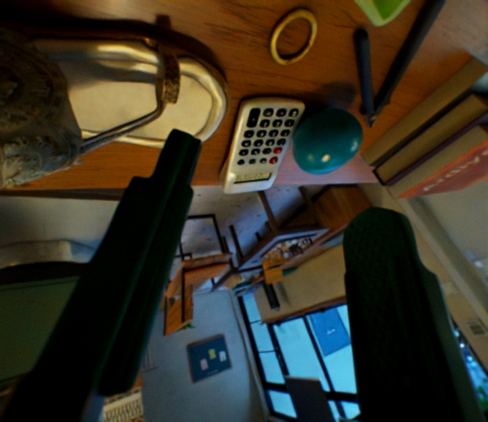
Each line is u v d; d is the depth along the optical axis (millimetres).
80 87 140
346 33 173
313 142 206
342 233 2162
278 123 216
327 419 3067
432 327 70
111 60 133
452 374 64
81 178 223
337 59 190
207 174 275
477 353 1694
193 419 4041
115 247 52
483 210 1732
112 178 235
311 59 184
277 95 205
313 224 1967
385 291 83
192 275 1882
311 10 153
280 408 4529
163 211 60
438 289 78
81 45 122
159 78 148
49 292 407
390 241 88
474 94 246
